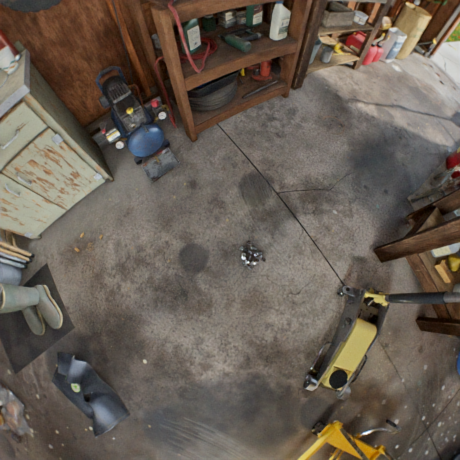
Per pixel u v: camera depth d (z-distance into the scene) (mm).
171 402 933
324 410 910
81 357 977
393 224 1138
